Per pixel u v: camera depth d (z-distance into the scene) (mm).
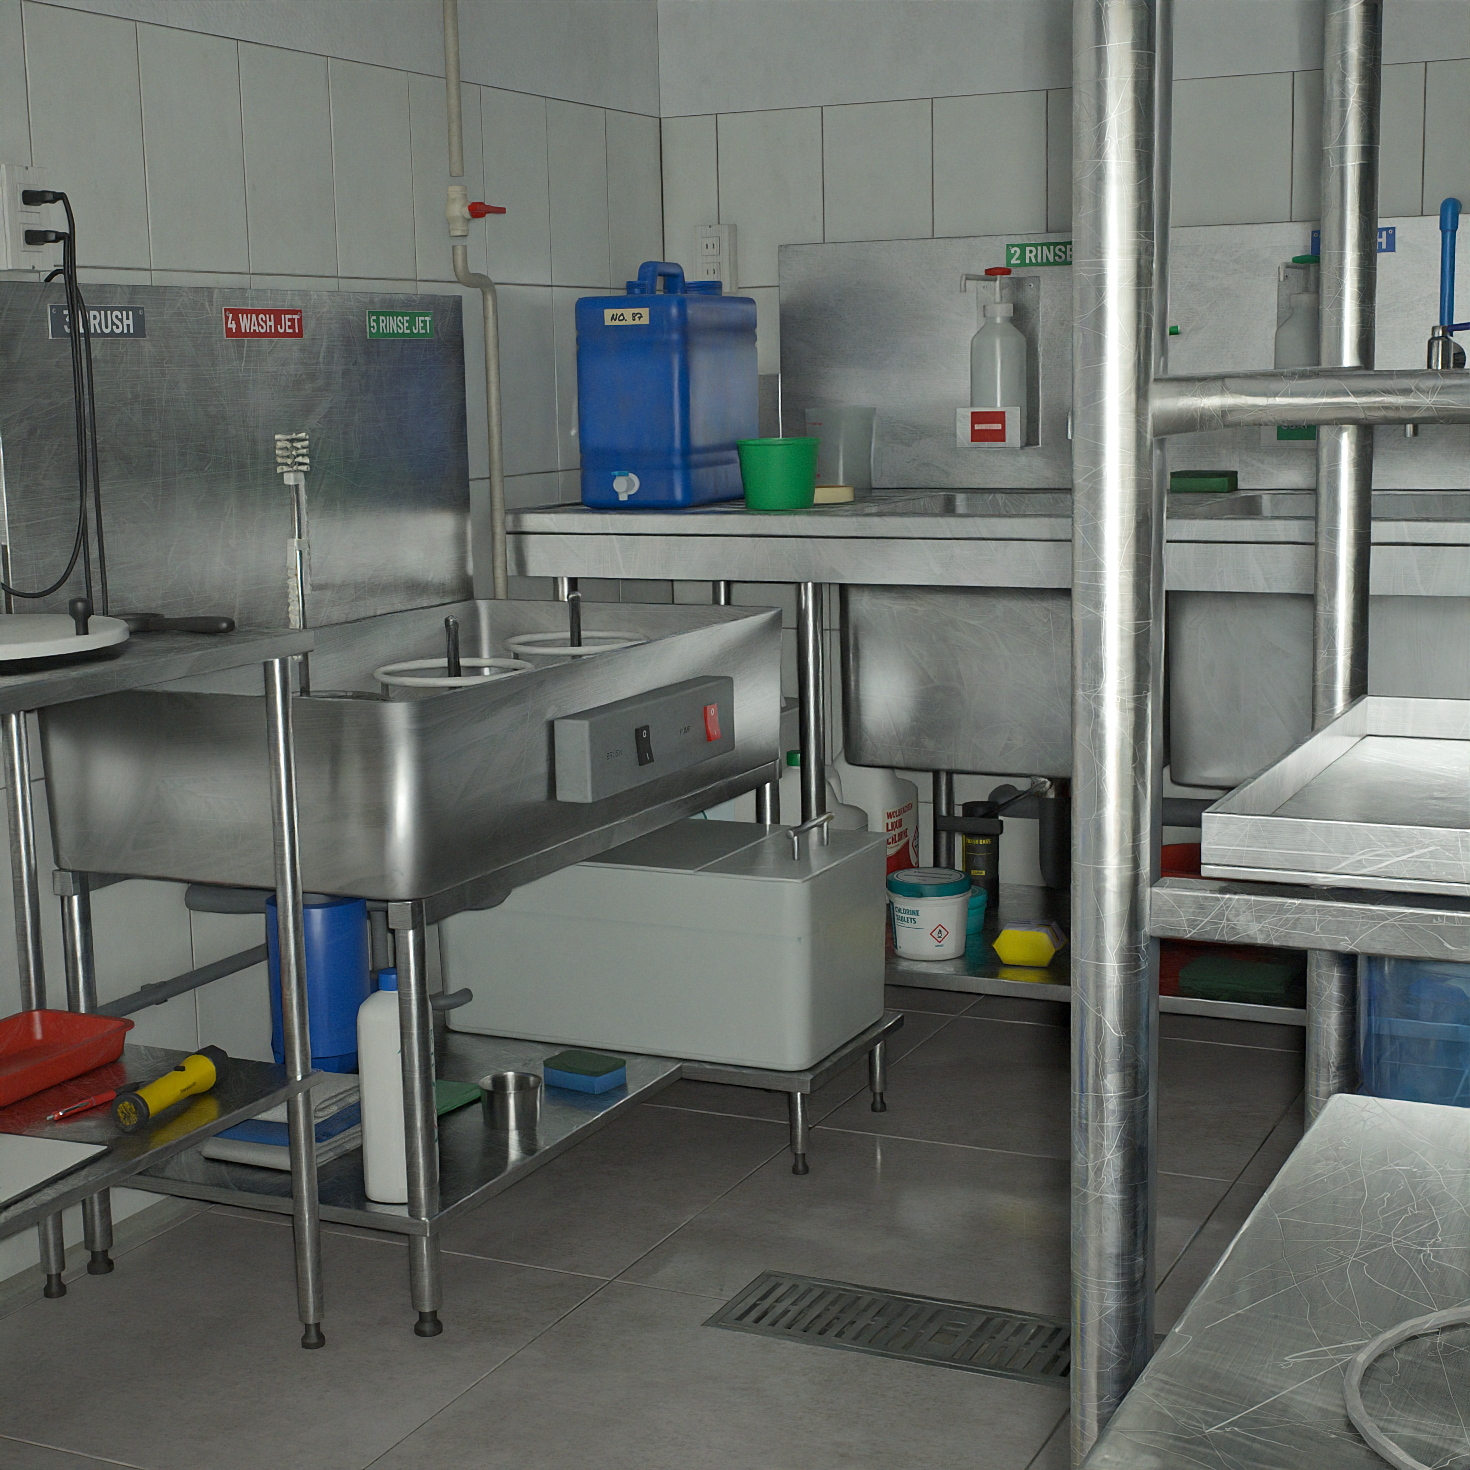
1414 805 967
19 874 2638
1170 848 3679
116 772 2638
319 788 2519
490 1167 2722
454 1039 3245
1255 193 3654
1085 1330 845
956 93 3838
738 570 3427
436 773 2510
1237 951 3491
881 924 3264
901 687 3398
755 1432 2339
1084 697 809
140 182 2848
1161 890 873
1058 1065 3528
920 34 3849
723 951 3066
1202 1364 506
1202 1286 550
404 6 3345
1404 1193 606
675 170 4077
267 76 3065
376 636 3309
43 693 2091
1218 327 3695
